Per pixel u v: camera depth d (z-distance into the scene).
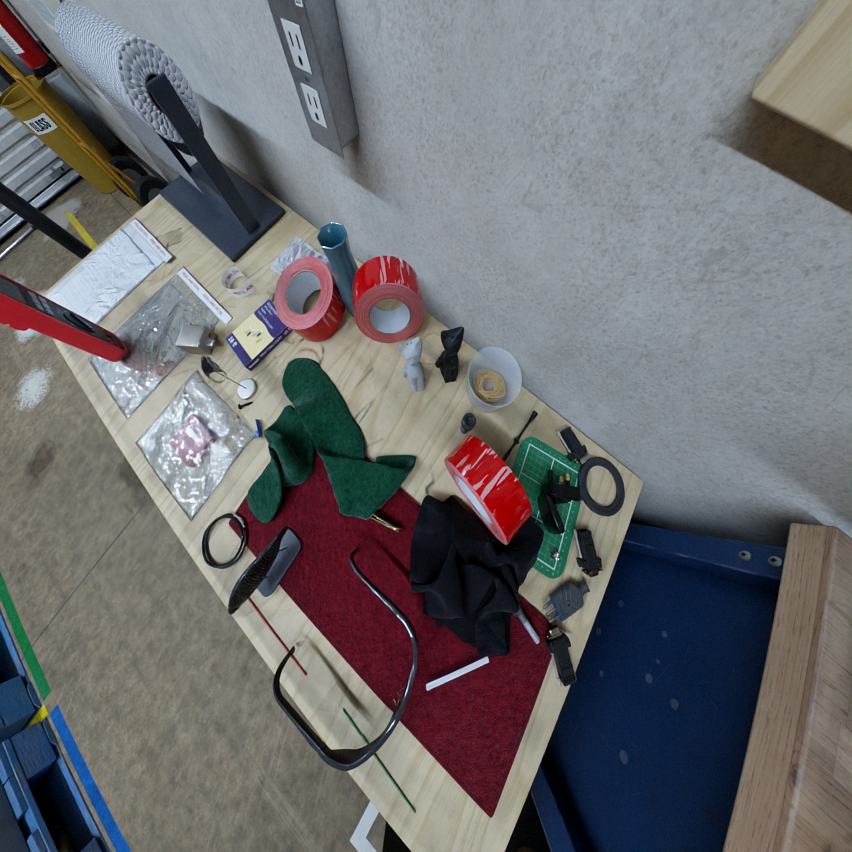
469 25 0.164
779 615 0.217
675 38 0.117
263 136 0.436
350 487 0.348
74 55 0.335
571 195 0.197
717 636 0.287
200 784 0.837
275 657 0.307
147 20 0.410
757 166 0.127
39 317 0.312
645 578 0.411
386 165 0.301
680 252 0.175
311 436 0.361
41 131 1.356
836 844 0.151
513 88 0.174
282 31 0.217
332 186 0.406
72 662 0.932
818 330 0.152
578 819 0.310
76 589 1.007
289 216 0.527
